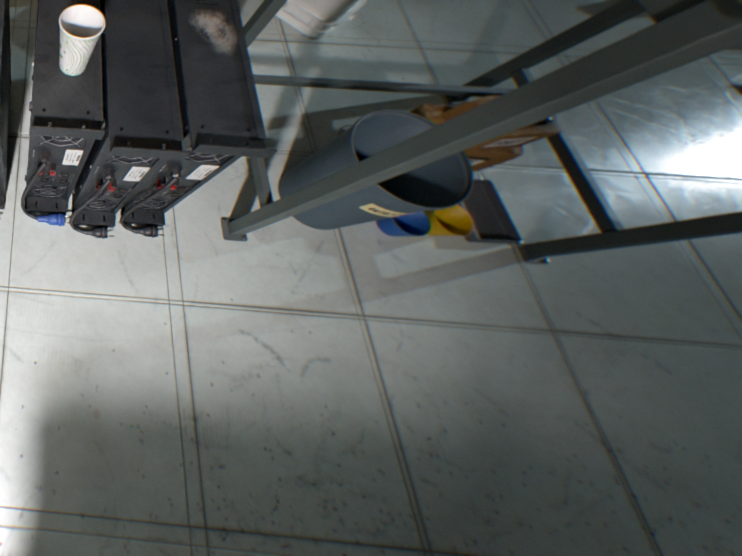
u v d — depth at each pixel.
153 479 0.827
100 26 0.608
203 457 0.842
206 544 0.782
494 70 1.116
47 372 0.914
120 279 1.002
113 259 1.024
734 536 0.780
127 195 0.898
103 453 0.847
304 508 0.804
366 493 0.814
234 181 1.115
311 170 0.962
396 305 0.970
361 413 0.874
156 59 0.698
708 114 1.195
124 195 0.913
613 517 0.794
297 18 1.329
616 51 0.371
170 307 0.973
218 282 0.997
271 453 0.844
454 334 0.940
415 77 1.263
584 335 0.937
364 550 0.776
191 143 0.627
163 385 0.900
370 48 1.316
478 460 0.836
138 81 0.678
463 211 1.007
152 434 0.861
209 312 0.967
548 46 1.003
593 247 0.899
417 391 0.891
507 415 0.870
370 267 1.009
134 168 0.757
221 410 0.879
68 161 0.820
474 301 0.972
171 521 0.798
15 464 0.840
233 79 0.678
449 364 0.913
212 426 0.866
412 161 0.566
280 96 1.237
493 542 0.779
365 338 0.939
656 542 0.777
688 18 0.332
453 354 0.922
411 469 0.830
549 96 0.417
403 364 0.914
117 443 0.854
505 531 0.786
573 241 0.933
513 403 0.879
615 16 0.890
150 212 1.048
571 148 0.957
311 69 1.280
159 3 0.756
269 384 0.899
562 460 0.834
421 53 1.305
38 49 0.710
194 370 0.913
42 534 0.791
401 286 0.989
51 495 0.817
